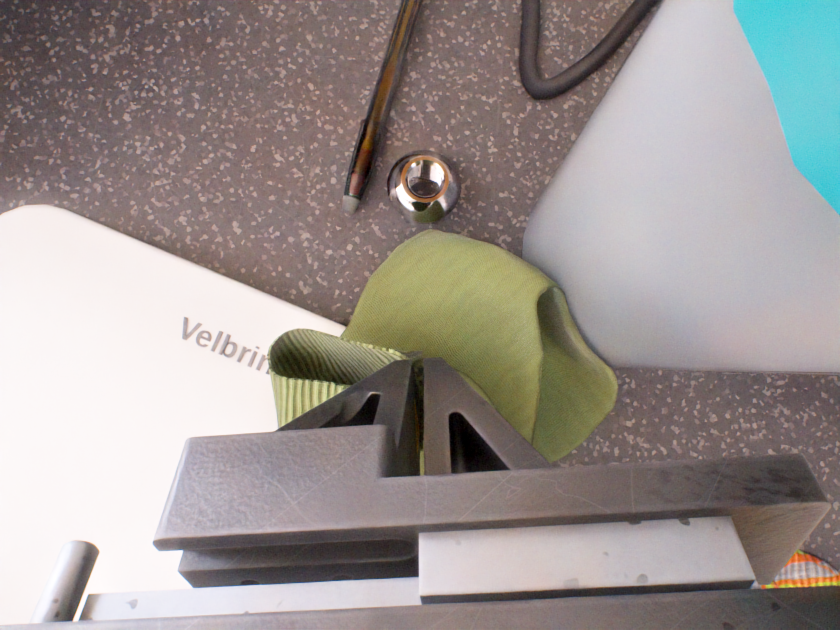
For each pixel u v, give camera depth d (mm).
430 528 77
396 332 184
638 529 75
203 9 211
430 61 213
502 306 170
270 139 208
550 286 156
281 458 85
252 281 203
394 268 191
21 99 205
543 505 76
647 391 206
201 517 80
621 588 71
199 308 183
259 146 207
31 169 203
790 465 77
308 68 211
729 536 74
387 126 210
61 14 209
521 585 72
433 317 186
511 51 215
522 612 67
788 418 207
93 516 176
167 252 186
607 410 199
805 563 199
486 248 174
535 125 213
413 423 124
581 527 76
